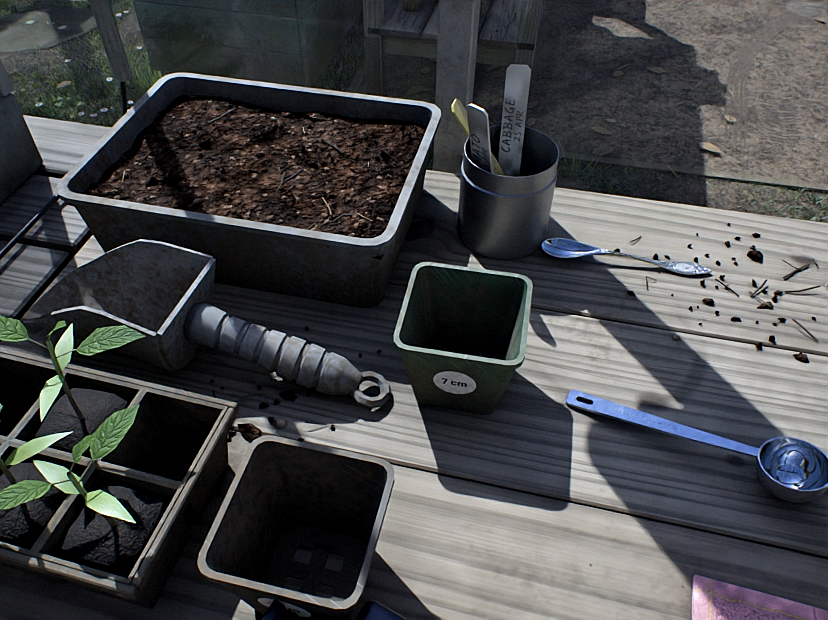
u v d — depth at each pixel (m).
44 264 0.534
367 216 0.486
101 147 0.518
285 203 0.493
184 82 0.595
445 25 0.548
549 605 0.354
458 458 0.414
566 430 0.427
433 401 0.434
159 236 0.492
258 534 0.354
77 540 0.333
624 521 0.386
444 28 0.550
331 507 0.368
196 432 0.399
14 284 0.519
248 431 0.423
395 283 0.519
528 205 0.499
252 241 0.471
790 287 0.511
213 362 0.466
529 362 0.464
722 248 0.541
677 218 0.567
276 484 0.365
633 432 0.426
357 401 0.431
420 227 0.562
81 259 0.538
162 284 0.467
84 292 0.478
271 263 0.485
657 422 0.418
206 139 0.552
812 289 0.510
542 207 0.508
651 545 0.376
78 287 0.478
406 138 0.548
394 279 0.520
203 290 0.445
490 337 0.459
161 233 0.488
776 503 0.393
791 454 0.401
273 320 0.492
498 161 0.533
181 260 0.454
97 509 0.302
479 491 0.399
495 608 0.354
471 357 0.383
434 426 0.429
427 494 0.398
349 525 0.373
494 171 0.518
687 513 0.389
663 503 0.393
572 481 0.403
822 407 0.438
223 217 0.461
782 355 0.467
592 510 0.390
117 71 0.630
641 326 0.486
